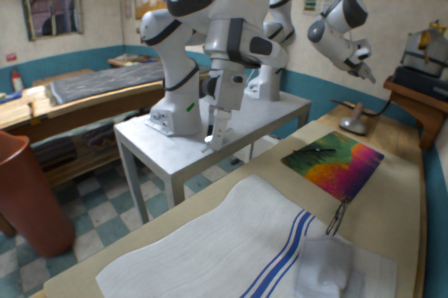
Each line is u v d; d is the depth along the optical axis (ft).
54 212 3.285
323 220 1.362
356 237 1.231
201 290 0.935
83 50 9.666
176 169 1.718
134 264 1.012
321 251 1.089
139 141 2.063
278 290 0.949
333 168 1.892
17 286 2.686
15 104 3.741
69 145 5.228
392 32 3.055
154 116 2.235
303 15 4.159
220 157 2.122
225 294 0.925
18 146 2.474
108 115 4.580
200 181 5.899
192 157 1.881
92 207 4.705
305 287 0.948
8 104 3.757
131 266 0.999
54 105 3.581
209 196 1.516
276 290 0.949
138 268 0.997
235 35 0.826
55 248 3.360
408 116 3.427
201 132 2.298
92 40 9.769
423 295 0.881
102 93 4.229
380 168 1.954
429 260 1.050
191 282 0.967
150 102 5.309
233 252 1.137
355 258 1.093
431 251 1.088
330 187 1.653
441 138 1.876
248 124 2.551
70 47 9.063
